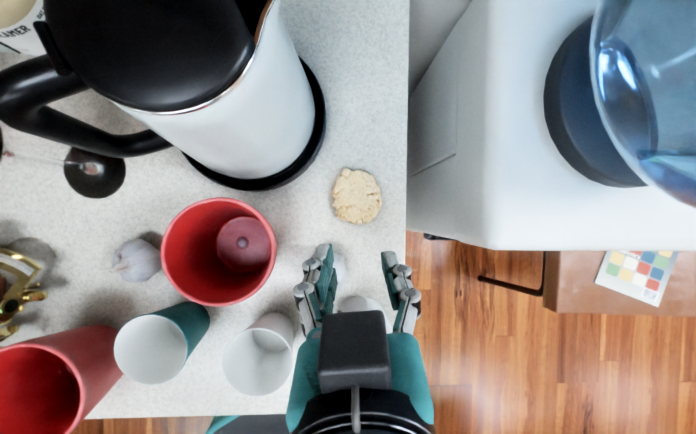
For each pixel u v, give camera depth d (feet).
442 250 4.374
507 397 4.514
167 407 1.313
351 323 0.505
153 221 1.280
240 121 0.726
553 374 4.541
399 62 1.313
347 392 0.445
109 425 4.203
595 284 2.928
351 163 1.318
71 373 1.259
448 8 1.654
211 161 0.941
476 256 4.406
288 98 0.846
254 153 0.924
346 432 0.409
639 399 4.635
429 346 4.417
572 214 1.143
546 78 1.112
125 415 1.304
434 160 1.772
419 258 4.359
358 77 1.305
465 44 1.342
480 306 4.437
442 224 1.618
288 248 1.316
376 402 0.431
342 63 1.299
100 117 1.253
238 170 1.041
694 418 4.699
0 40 0.946
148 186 1.274
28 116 0.661
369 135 1.318
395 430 0.421
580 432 4.601
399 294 0.753
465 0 1.591
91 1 0.552
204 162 0.987
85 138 0.845
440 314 4.408
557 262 2.920
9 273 1.256
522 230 1.135
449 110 1.540
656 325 4.605
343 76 1.302
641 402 4.639
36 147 1.243
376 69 1.308
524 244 1.147
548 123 1.114
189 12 0.562
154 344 1.189
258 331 1.309
